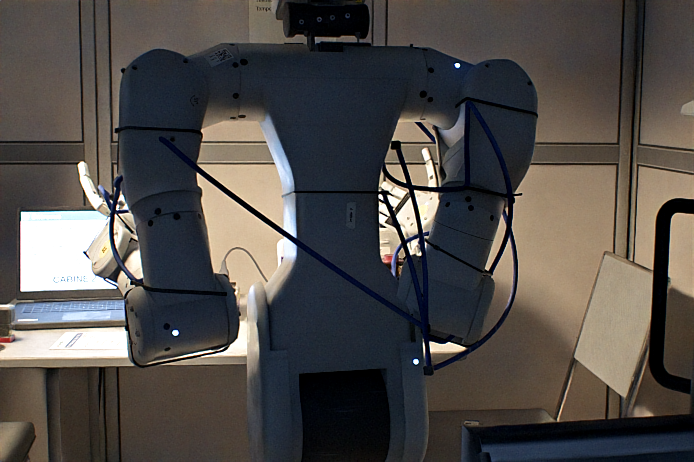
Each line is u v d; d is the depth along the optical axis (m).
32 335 2.001
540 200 2.553
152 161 1.165
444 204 1.299
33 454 2.520
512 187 1.300
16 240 2.275
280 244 2.179
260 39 2.434
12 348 1.894
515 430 0.297
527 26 2.490
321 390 1.271
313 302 1.264
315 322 1.265
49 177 2.432
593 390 2.635
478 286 1.295
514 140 1.286
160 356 1.282
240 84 1.243
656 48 2.413
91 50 2.395
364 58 1.286
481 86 1.293
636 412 2.555
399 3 2.453
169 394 2.532
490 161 1.281
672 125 2.324
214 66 1.232
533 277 2.578
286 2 1.297
